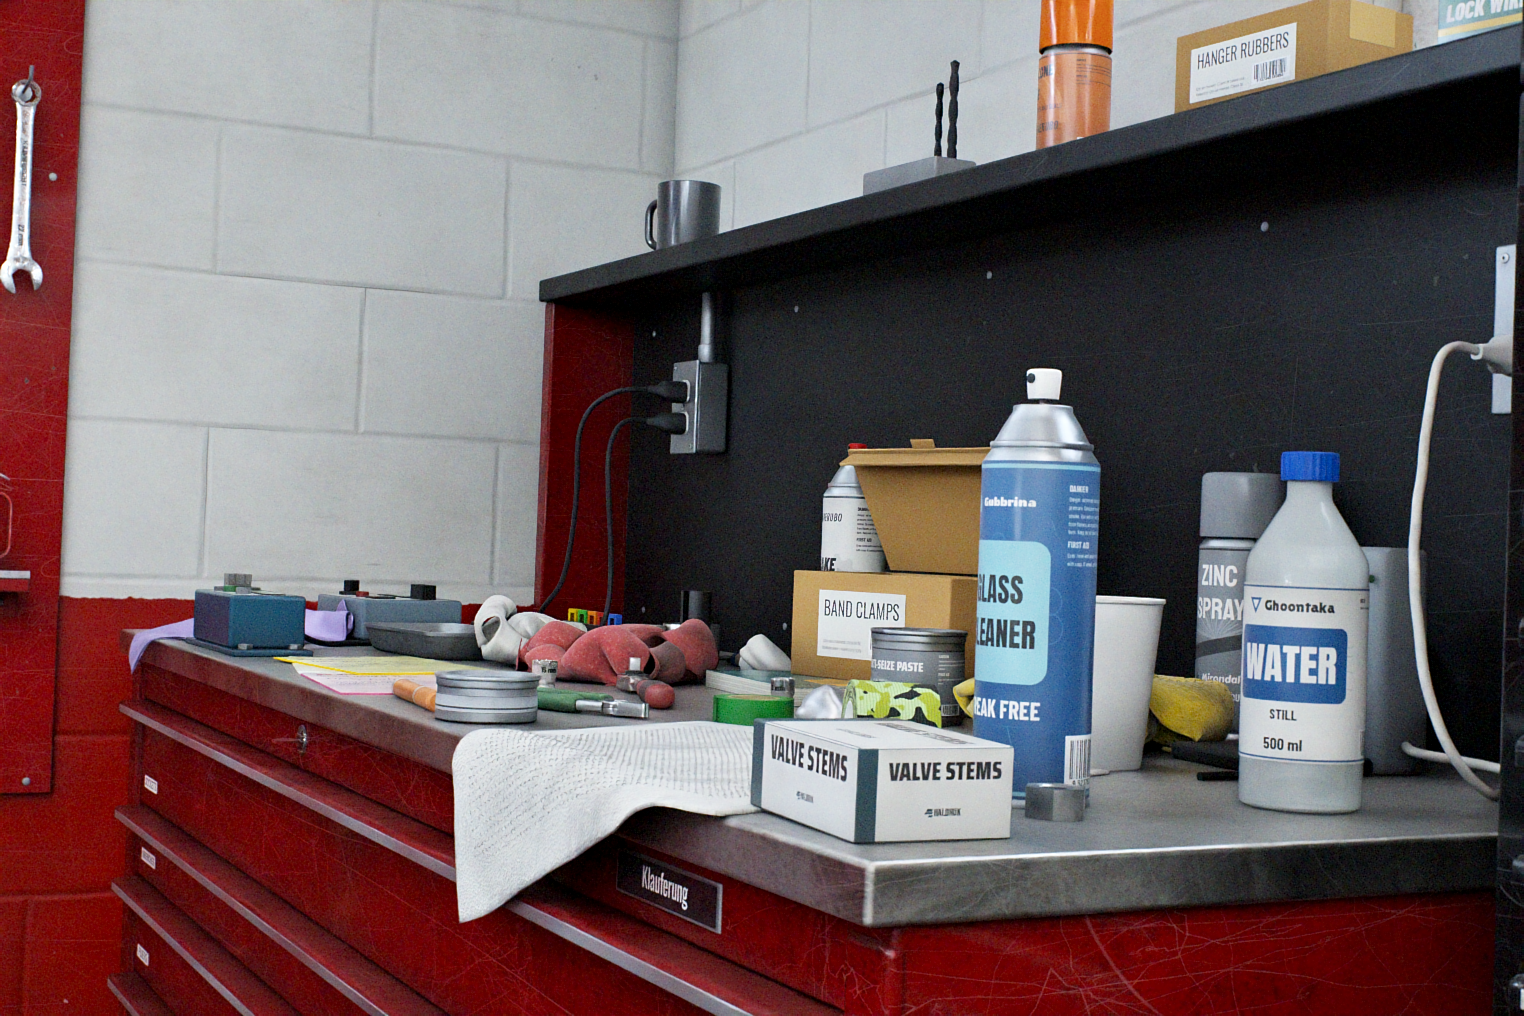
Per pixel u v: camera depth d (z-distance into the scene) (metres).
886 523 1.939
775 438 2.396
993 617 1.103
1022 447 1.101
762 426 2.427
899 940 0.908
